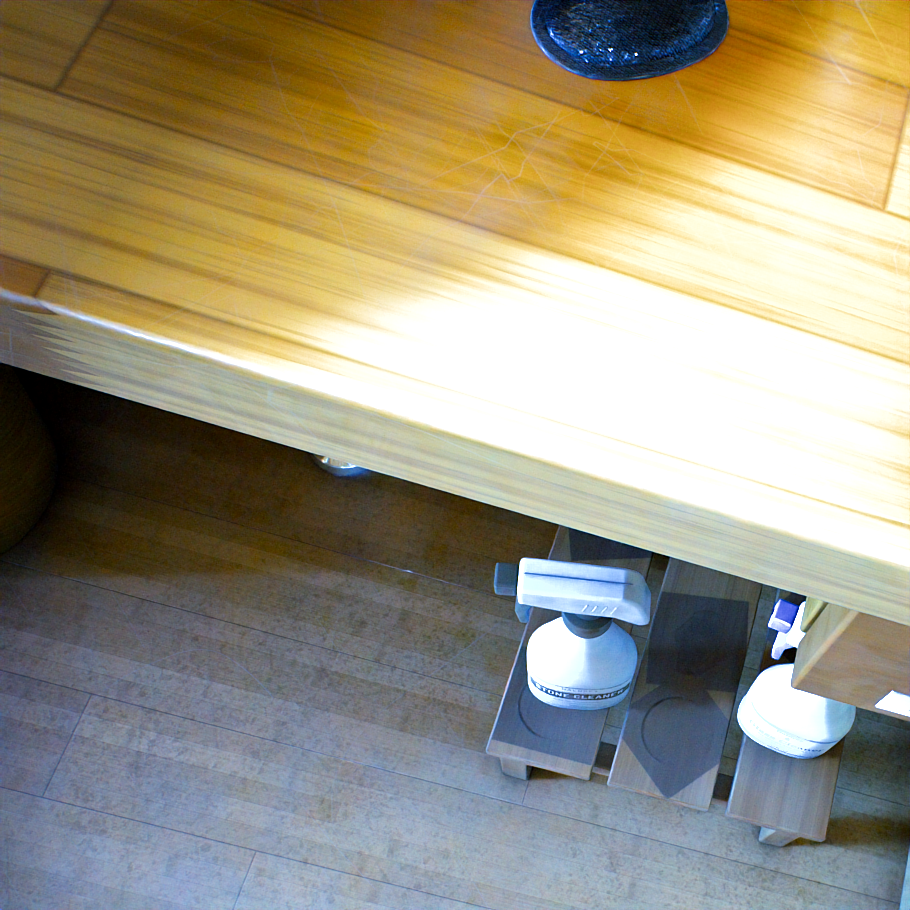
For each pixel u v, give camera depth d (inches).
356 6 8.95
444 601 38.19
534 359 8.18
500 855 35.68
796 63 9.73
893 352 8.87
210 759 34.88
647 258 8.69
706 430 8.27
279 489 38.35
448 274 8.27
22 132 7.95
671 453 8.14
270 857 34.26
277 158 8.32
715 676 32.82
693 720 32.22
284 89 8.54
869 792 38.98
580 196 8.76
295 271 8.02
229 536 37.43
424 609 37.95
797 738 30.25
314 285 8.01
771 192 9.17
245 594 36.87
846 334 8.83
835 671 12.18
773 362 8.60
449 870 35.20
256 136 8.34
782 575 8.90
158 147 8.14
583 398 8.15
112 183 7.96
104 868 33.21
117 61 8.32
